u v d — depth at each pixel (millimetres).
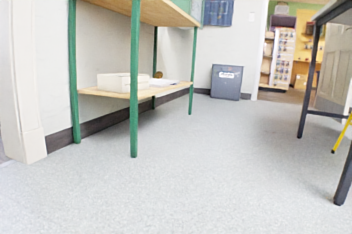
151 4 1158
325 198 798
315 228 632
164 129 1556
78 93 1194
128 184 840
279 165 1086
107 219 637
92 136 1319
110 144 1219
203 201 767
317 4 5571
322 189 864
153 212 690
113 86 1092
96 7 1208
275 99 3469
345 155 1252
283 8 5661
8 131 891
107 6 1219
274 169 1040
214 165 1054
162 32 2167
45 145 1009
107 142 1244
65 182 806
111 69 1461
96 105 1365
